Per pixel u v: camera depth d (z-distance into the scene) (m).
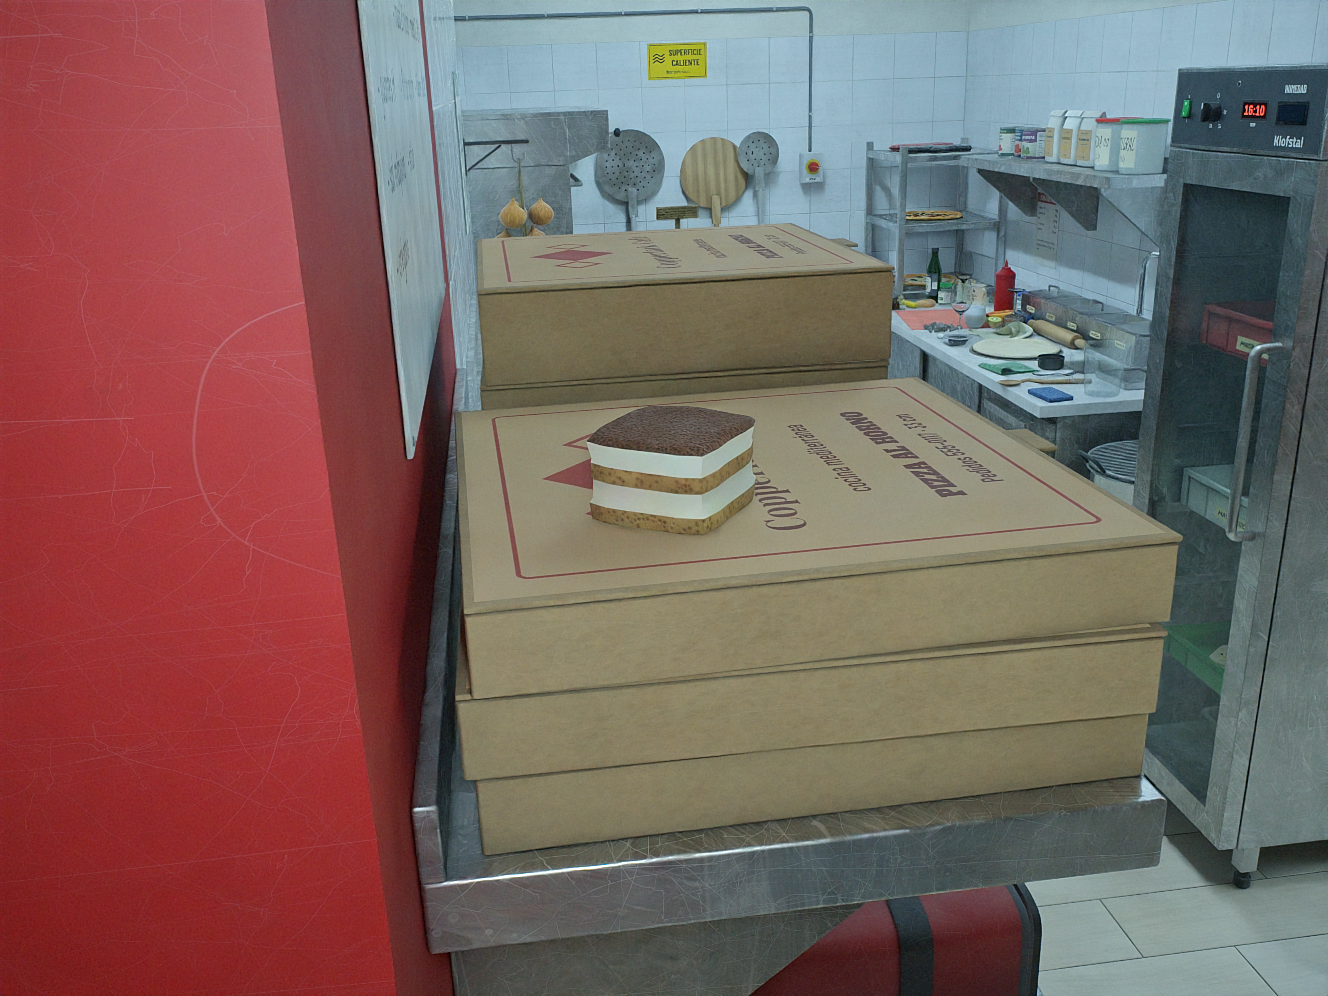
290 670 0.389
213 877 0.411
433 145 1.247
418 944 0.521
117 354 0.349
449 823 0.578
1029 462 0.659
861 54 5.587
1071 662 0.554
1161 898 2.773
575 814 0.552
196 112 0.331
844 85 5.623
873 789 0.574
